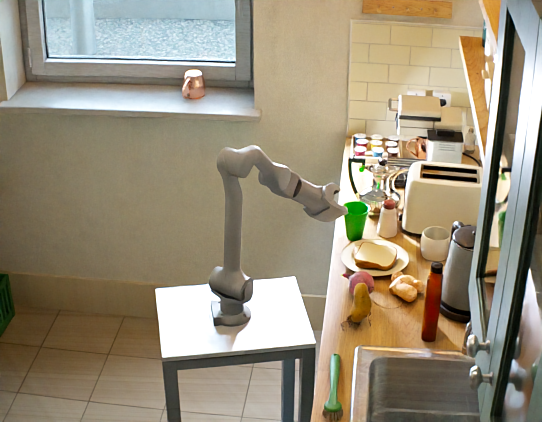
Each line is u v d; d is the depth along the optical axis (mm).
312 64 3316
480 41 2875
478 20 3149
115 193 3695
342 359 2287
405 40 3215
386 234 2794
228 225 2357
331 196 2646
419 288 2515
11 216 3818
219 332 2436
